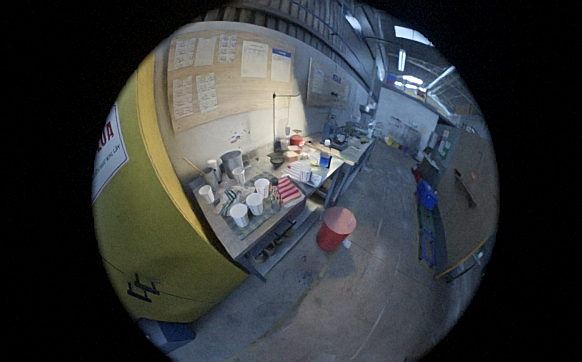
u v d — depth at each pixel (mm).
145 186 153
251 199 540
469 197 522
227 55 310
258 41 339
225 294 735
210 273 502
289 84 779
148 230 181
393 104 4282
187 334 283
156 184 183
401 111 4190
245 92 581
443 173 1490
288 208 590
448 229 929
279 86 730
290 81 764
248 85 560
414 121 3936
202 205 553
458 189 861
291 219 689
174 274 293
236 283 805
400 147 5111
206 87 377
